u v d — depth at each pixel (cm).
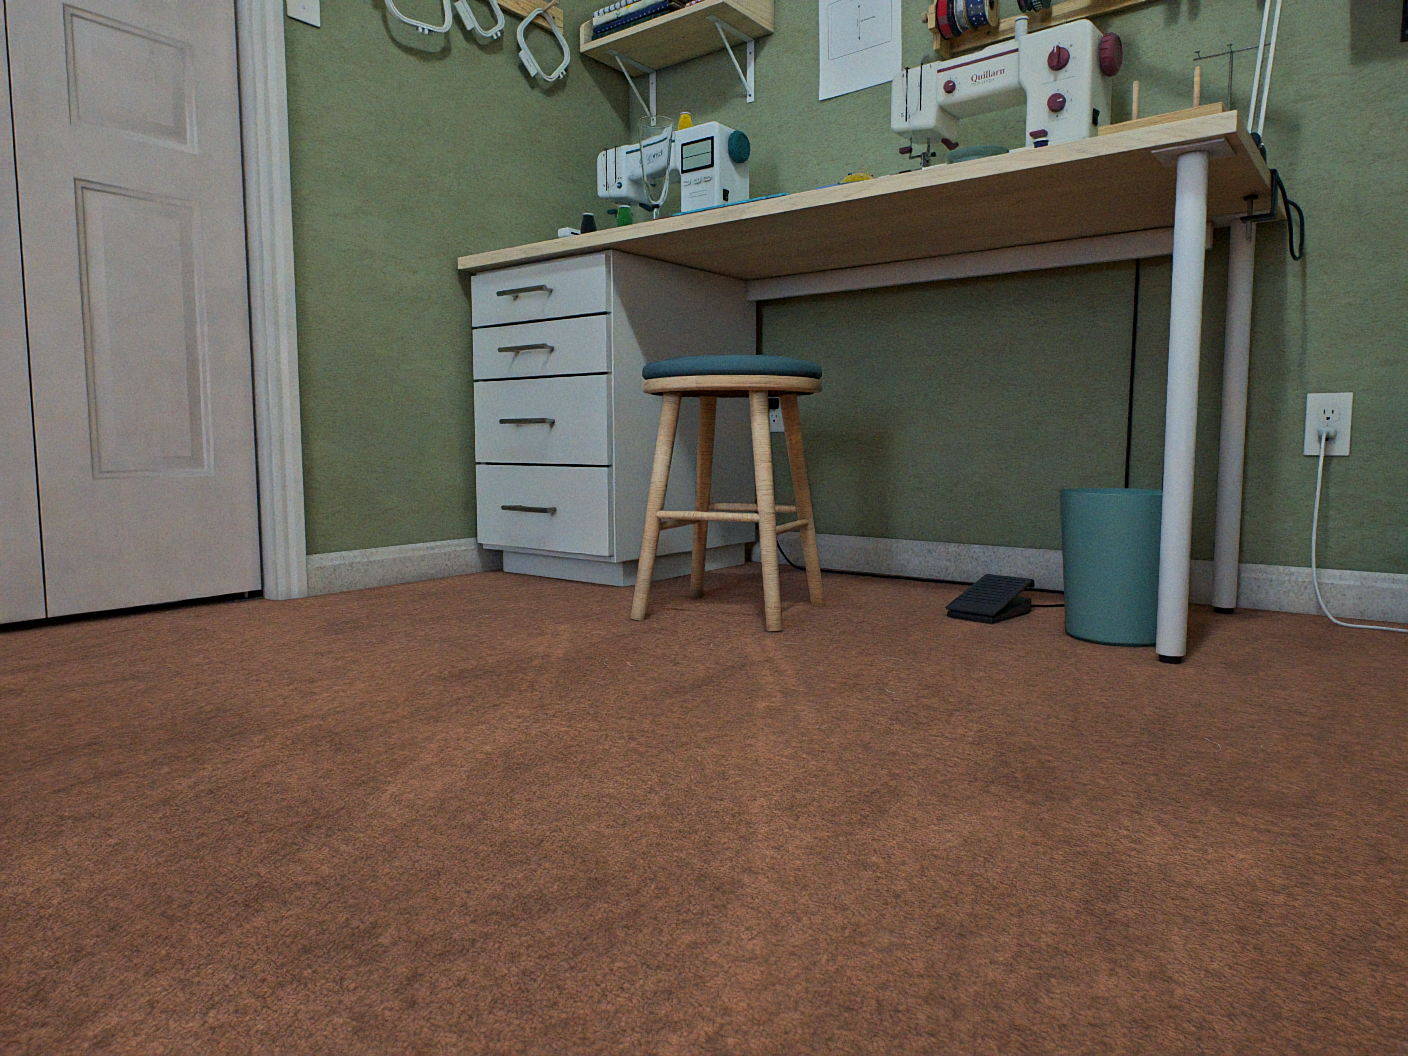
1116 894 66.1
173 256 172.3
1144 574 142.1
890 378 220.2
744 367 153.8
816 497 235.0
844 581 211.5
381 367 204.4
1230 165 134.9
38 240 155.2
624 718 107.9
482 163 223.1
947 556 213.4
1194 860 71.4
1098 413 192.4
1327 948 59.0
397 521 209.8
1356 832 76.4
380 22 199.6
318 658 137.8
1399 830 76.8
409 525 212.4
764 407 158.2
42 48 154.1
